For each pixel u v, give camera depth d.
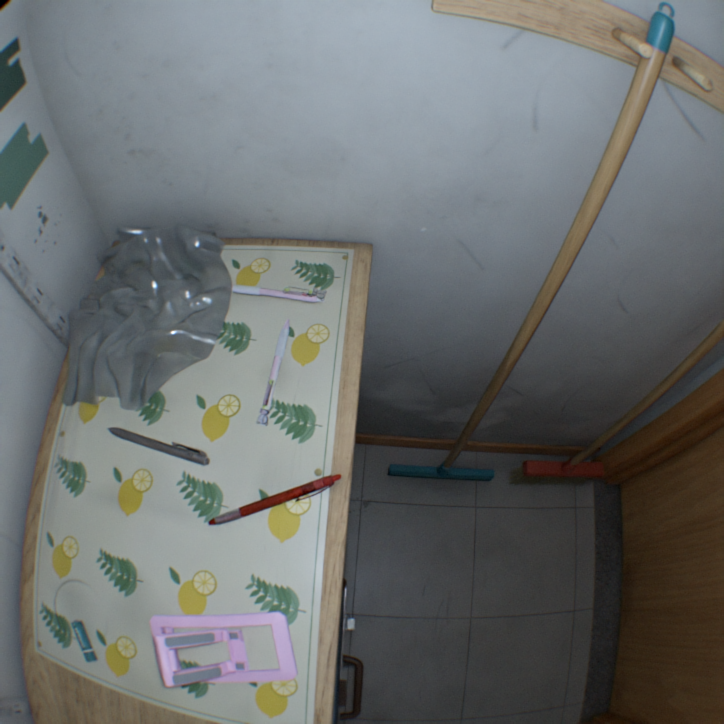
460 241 0.563
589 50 0.285
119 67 0.314
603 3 0.220
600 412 1.036
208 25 0.289
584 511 1.261
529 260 0.580
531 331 0.626
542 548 1.211
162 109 0.378
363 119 0.404
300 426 0.465
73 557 0.382
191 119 0.396
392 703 1.004
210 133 0.417
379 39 0.315
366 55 0.332
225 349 0.499
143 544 0.399
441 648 1.081
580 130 0.377
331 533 0.420
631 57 0.265
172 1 0.253
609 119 0.354
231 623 0.367
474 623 1.115
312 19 0.295
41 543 0.382
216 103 0.380
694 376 0.823
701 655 0.659
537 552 1.206
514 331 0.746
